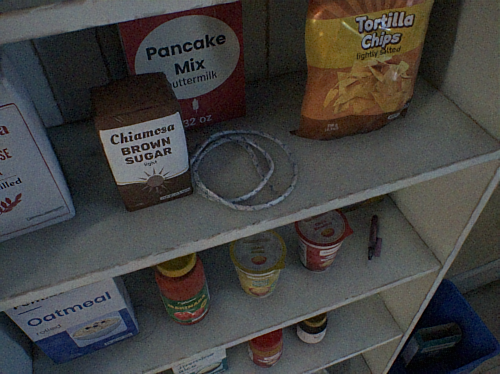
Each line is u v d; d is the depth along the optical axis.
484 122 0.597
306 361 0.964
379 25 0.473
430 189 0.759
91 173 0.556
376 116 0.565
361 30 0.470
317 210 0.517
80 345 0.656
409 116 0.623
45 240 0.483
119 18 0.280
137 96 0.417
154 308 0.737
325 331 0.977
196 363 0.859
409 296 0.931
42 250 0.473
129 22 0.473
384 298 1.051
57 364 0.671
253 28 0.630
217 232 0.485
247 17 0.614
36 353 0.686
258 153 0.575
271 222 0.501
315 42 0.474
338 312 1.044
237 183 0.537
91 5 0.268
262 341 0.884
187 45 0.519
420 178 0.549
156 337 0.701
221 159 0.568
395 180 0.535
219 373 0.947
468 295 1.937
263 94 0.669
